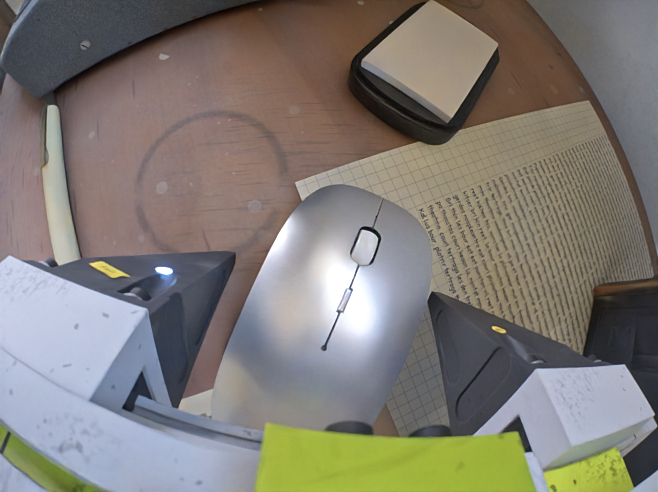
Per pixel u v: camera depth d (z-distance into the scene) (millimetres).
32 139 118
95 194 117
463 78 121
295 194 126
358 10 148
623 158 156
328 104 134
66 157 118
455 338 89
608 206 144
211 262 91
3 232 108
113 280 56
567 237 136
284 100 133
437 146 135
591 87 166
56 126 112
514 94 149
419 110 119
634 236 144
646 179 145
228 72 133
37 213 112
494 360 68
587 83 165
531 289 128
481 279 127
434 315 109
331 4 147
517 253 131
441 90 118
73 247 104
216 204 122
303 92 134
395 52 120
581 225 138
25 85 97
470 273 127
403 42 122
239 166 126
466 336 83
